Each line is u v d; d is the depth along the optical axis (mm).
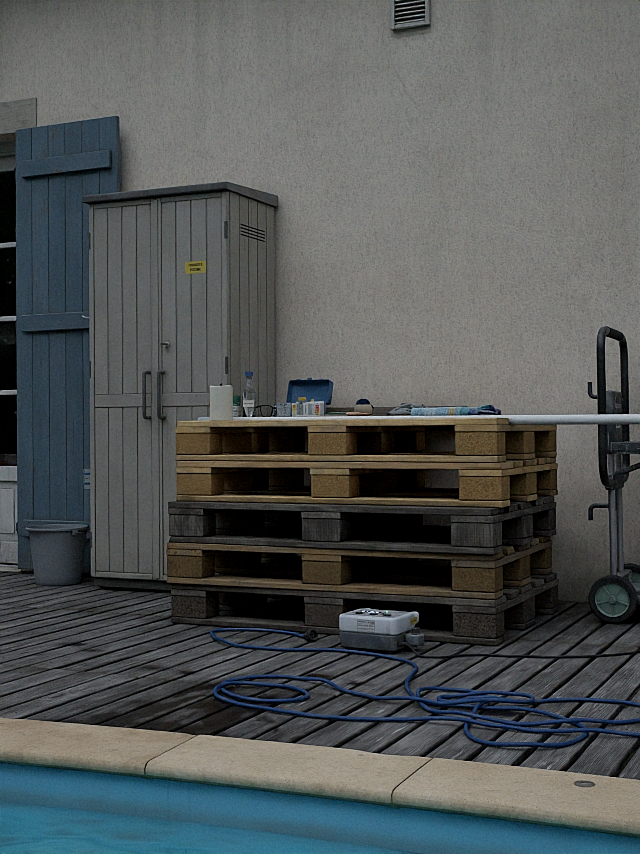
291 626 4162
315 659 3664
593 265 4852
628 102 4795
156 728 2828
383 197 5219
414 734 2759
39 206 5865
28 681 3364
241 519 4605
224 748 2531
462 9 5074
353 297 5276
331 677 3401
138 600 4949
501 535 3932
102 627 4303
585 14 4864
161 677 3410
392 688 3270
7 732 2673
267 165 5446
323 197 5334
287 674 3442
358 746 2659
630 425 4794
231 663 3610
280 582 4175
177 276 5109
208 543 4288
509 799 2171
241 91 5500
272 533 4549
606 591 4292
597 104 4845
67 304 5793
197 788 2417
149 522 5166
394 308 5199
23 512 5909
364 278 5255
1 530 6264
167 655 3752
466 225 5068
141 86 5716
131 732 2671
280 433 5021
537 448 4581
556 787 2241
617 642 3923
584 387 4868
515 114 4982
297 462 4201
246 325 5160
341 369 5300
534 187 4950
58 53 5910
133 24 5734
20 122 5995
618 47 4811
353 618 3787
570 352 4890
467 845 2208
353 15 5275
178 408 5107
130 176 5742
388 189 5210
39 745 2562
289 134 5401
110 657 3724
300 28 5379
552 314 4920
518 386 4978
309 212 5362
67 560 5435
